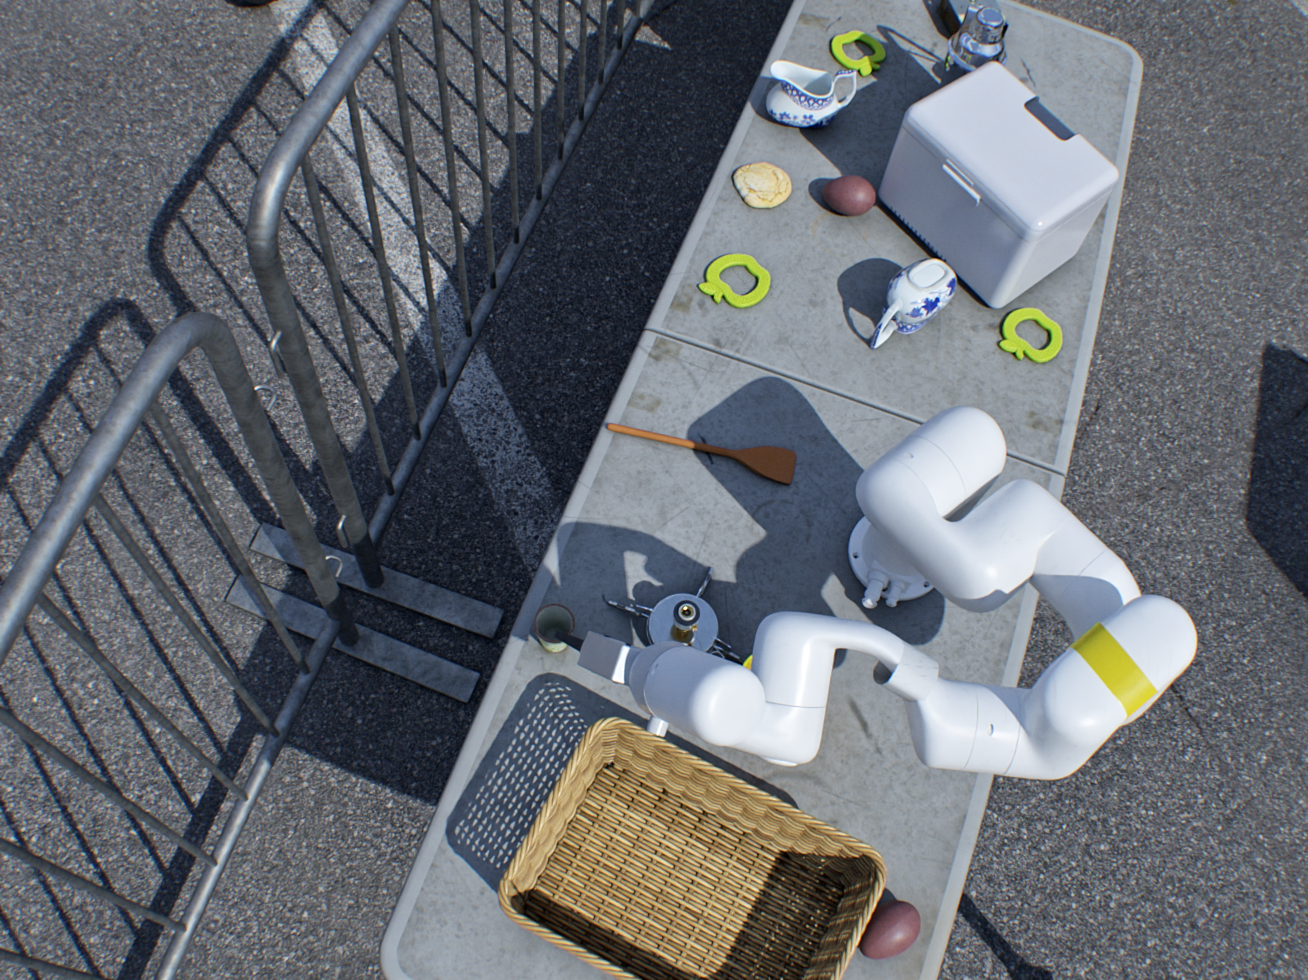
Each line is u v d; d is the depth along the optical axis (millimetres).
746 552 1586
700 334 1720
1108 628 1140
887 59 1980
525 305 2600
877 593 1537
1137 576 2439
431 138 2779
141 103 2782
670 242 2696
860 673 1529
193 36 2885
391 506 2231
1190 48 3133
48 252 2583
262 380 2481
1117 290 2742
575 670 1504
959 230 1716
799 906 1397
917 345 1740
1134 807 2235
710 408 1671
